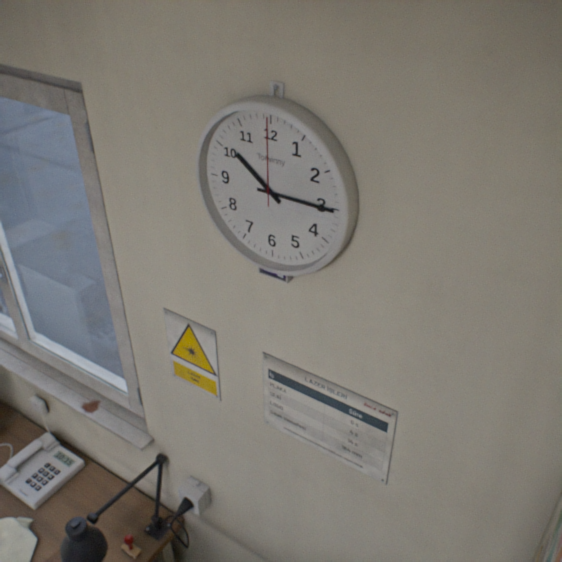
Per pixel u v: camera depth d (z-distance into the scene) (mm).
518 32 662
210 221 1094
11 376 2031
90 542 1432
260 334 1172
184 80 966
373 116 810
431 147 785
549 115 686
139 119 1069
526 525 1020
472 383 937
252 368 1241
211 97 952
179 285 1243
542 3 636
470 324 885
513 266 802
